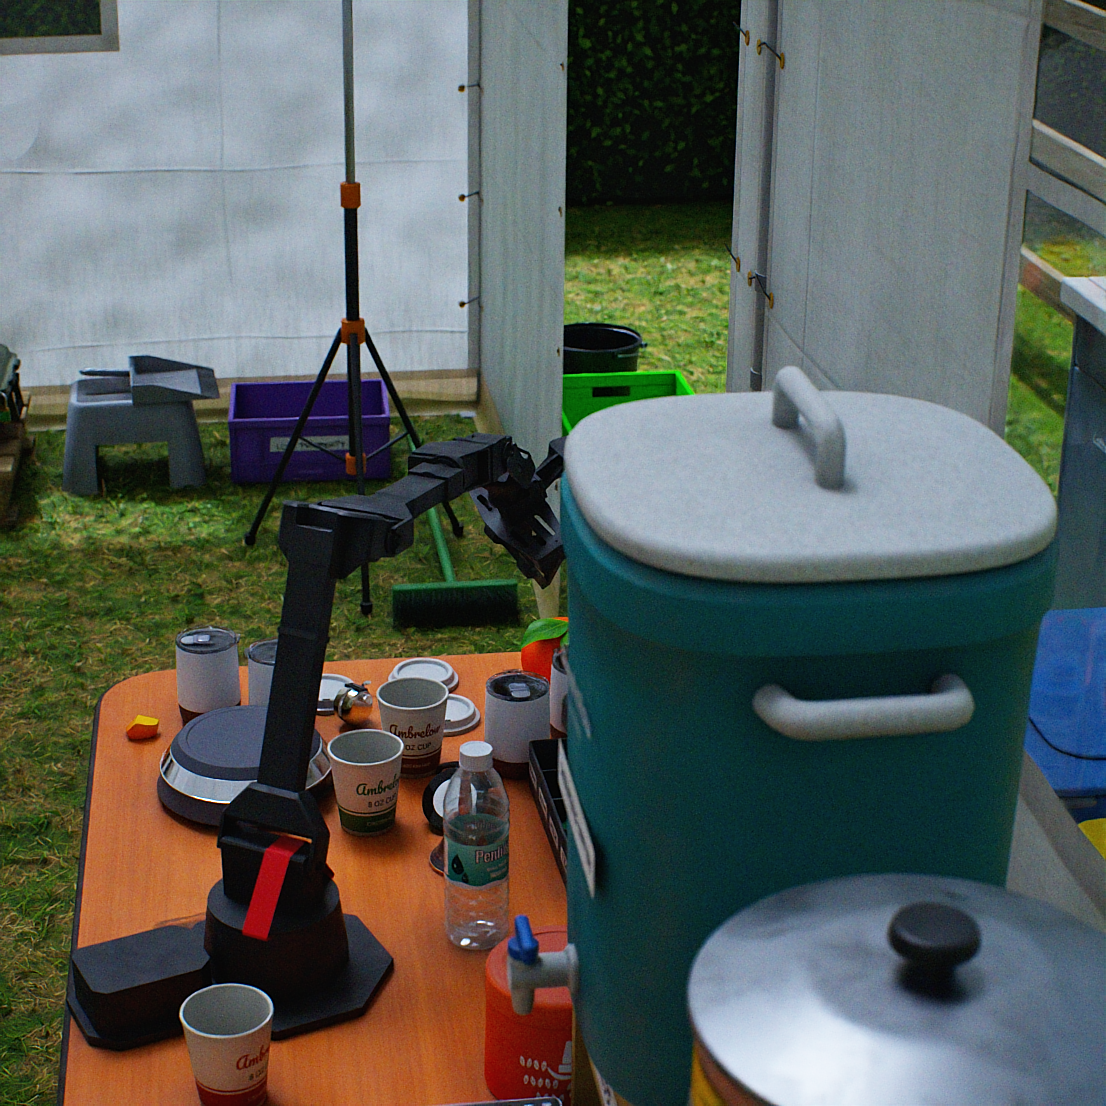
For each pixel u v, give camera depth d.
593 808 1.356
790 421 1.382
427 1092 1.808
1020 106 1.694
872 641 1.228
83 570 4.722
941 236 1.905
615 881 1.341
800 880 1.293
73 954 1.895
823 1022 0.968
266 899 1.890
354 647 4.370
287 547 1.931
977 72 1.787
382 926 2.051
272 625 4.464
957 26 1.827
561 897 2.105
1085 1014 0.977
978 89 1.788
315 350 5.641
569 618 1.405
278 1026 1.877
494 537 2.344
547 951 1.807
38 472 5.292
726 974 1.018
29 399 5.406
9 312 5.473
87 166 5.358
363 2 5.302
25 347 5.515
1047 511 1.273
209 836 2.204
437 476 2.093
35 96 5.269
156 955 1.898
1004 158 1.742
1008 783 1.322
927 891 1.083
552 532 4.509
